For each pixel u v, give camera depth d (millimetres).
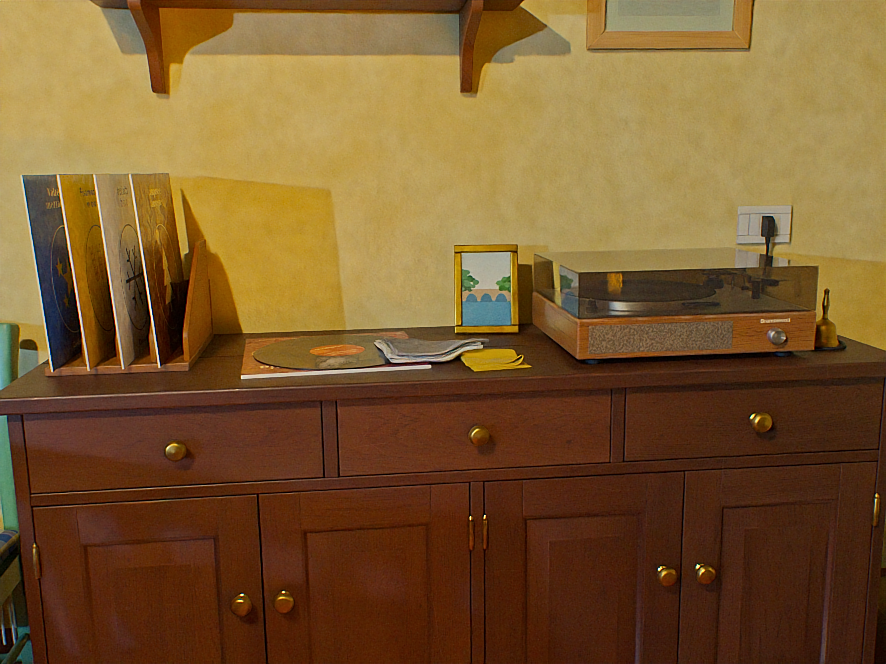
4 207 1726
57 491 1383
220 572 1440
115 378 1441
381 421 1421
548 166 1832
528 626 1531
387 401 1416
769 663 1592
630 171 1854
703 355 1548
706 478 1507
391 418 1422
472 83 1782
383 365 1481
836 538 1558
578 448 1469
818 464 1528
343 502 1440
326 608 1476
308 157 1773
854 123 1889
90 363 1446
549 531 1497
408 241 1828
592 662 1551
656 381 1441
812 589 1576
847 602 1585
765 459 1512
